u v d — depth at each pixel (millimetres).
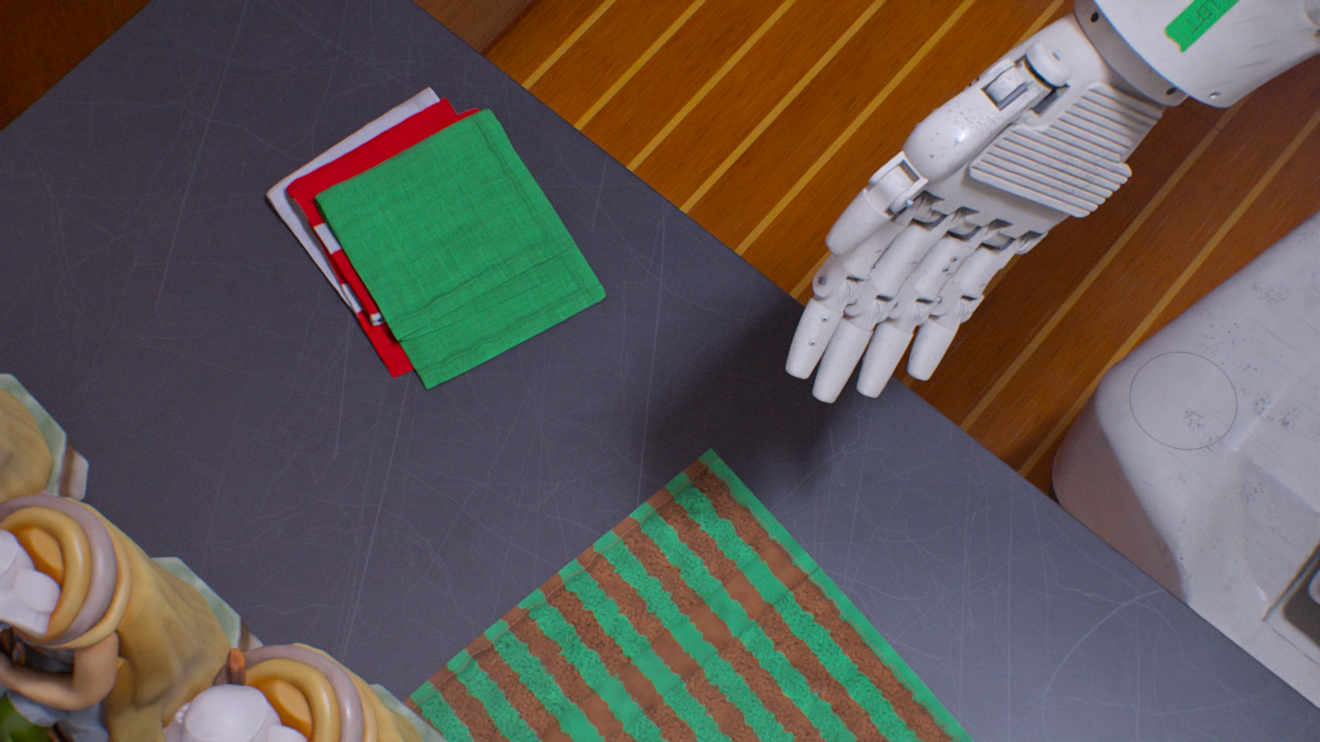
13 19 1470
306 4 1277
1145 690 1141
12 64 1498
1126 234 2035
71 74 1256
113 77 1256
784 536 1162
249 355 1197
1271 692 1142
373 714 947
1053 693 1139
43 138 1241
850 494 1176
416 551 1159
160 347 1197
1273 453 1546
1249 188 2055
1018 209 973
